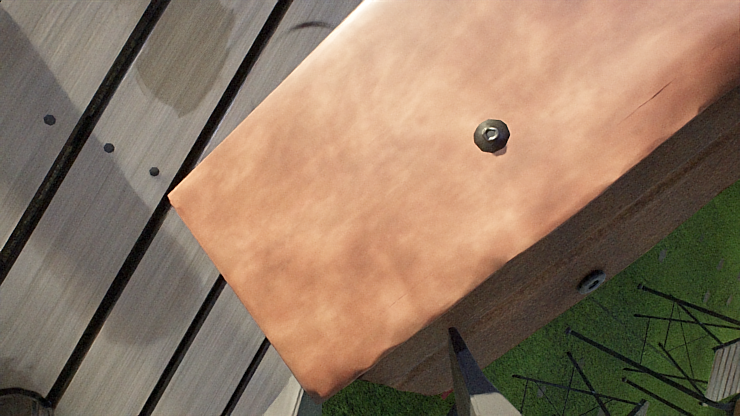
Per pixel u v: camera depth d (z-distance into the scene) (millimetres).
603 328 2636
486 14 130
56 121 349
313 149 144
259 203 149
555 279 184
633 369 2918
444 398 1798
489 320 184
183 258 431
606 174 115
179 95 392
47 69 338
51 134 349
